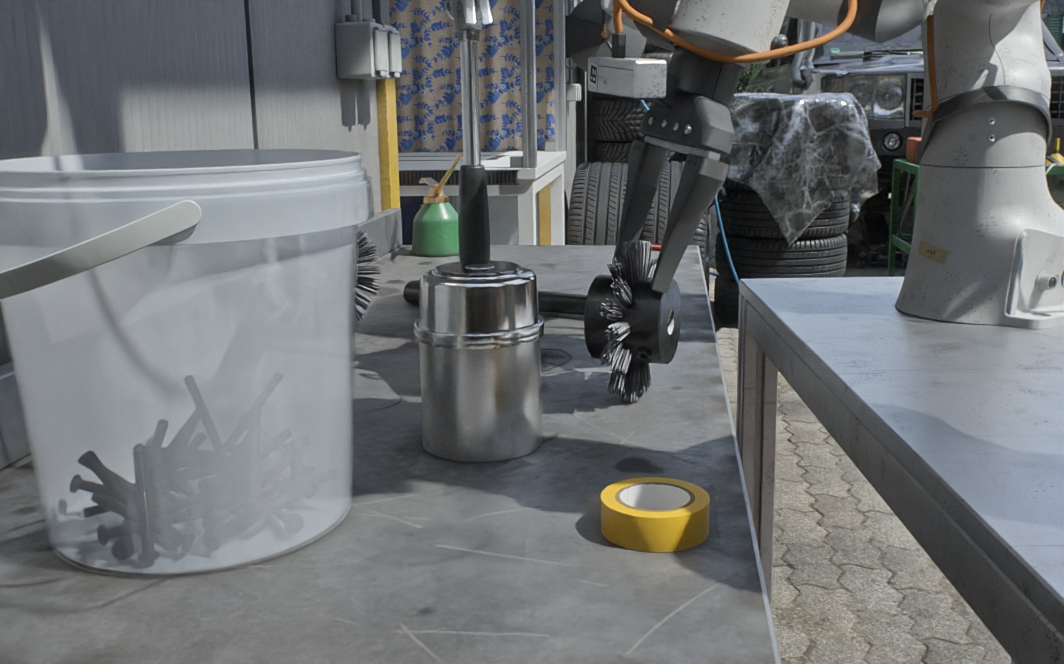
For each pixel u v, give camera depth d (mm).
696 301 1211
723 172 746
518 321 678
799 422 3563
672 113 790
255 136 1213
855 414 749
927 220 998
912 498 636
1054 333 926
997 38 983
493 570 529
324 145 1446
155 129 970
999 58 954
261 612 489
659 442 721
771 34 760
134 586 517
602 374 899
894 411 707
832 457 3215
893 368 817
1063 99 6213
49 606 498
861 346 889
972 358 844
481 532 576
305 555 550
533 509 607
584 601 495
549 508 608
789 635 2166
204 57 1070
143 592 511
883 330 947
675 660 443
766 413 1215
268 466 570
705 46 757
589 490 635
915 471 624
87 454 532
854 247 7214
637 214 839
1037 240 958
